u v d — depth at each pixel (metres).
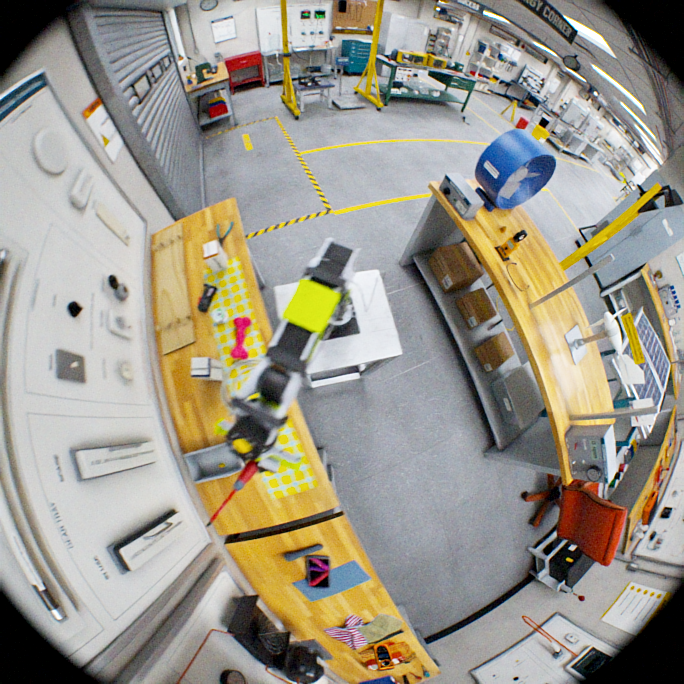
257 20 1.720
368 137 2.587
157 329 0.812
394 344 0.867
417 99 3.228
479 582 1.229
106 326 0.521
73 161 0.326
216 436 0.763
